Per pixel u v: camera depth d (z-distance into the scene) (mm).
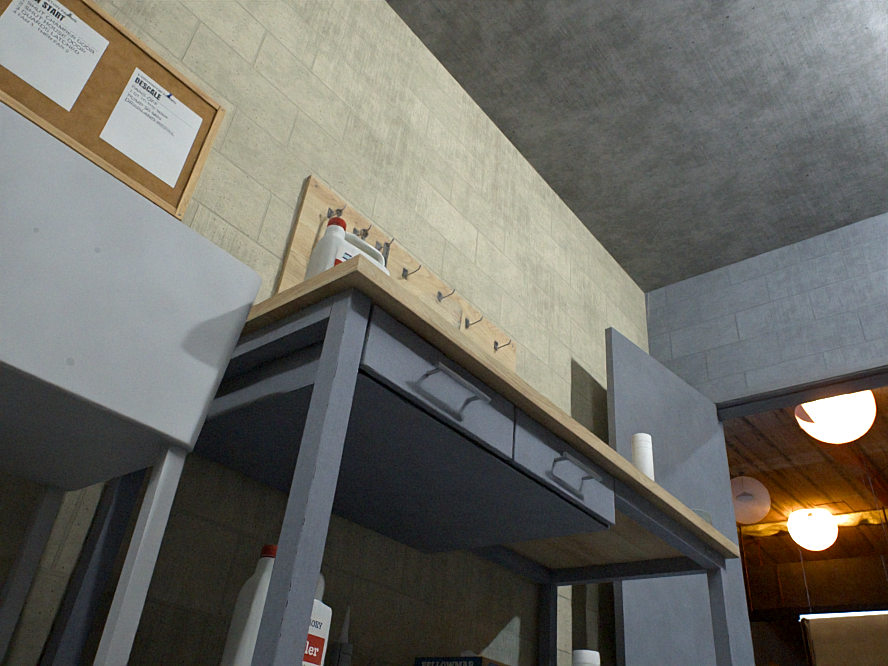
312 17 2631
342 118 2596
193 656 1577
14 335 916
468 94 3463
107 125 1782
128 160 1802
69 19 1784
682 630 2903
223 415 1443
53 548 1417
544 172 3845
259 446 1563
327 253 1527
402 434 1434
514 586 2596
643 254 4331
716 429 3818
